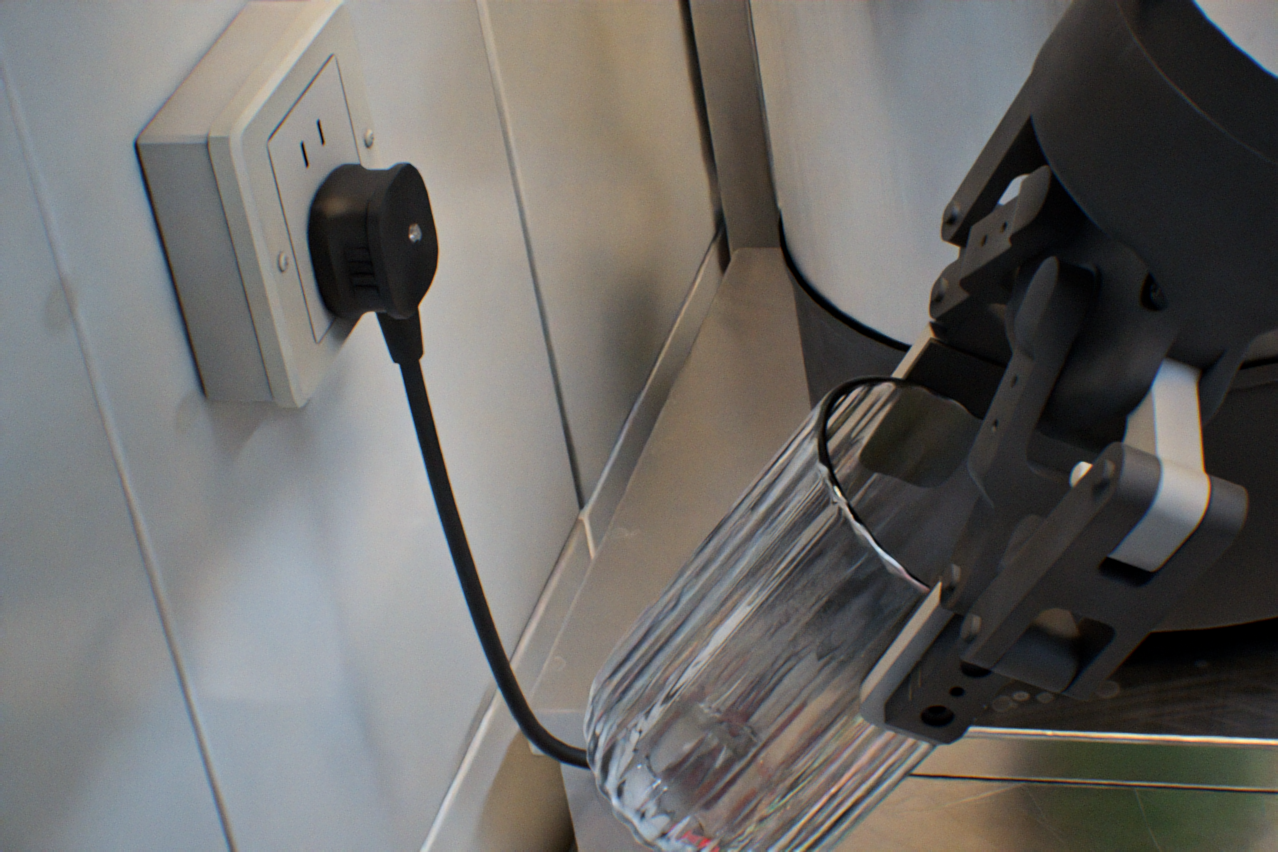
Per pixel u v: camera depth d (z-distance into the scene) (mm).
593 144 1151
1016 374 560
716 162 1286
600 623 1017
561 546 1123
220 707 845
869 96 882
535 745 924
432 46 995
